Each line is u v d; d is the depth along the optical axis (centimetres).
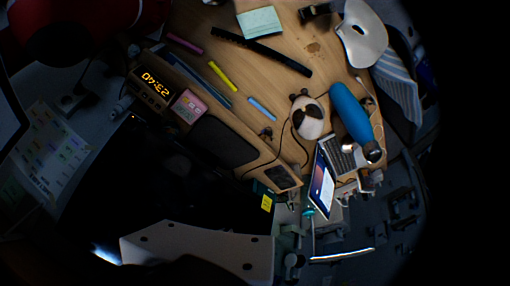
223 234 12.9
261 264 7.8
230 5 31.0
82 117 40.8
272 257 8.4
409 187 66.2
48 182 27.2
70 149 34.8
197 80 46.6
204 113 45.2
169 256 8.9
